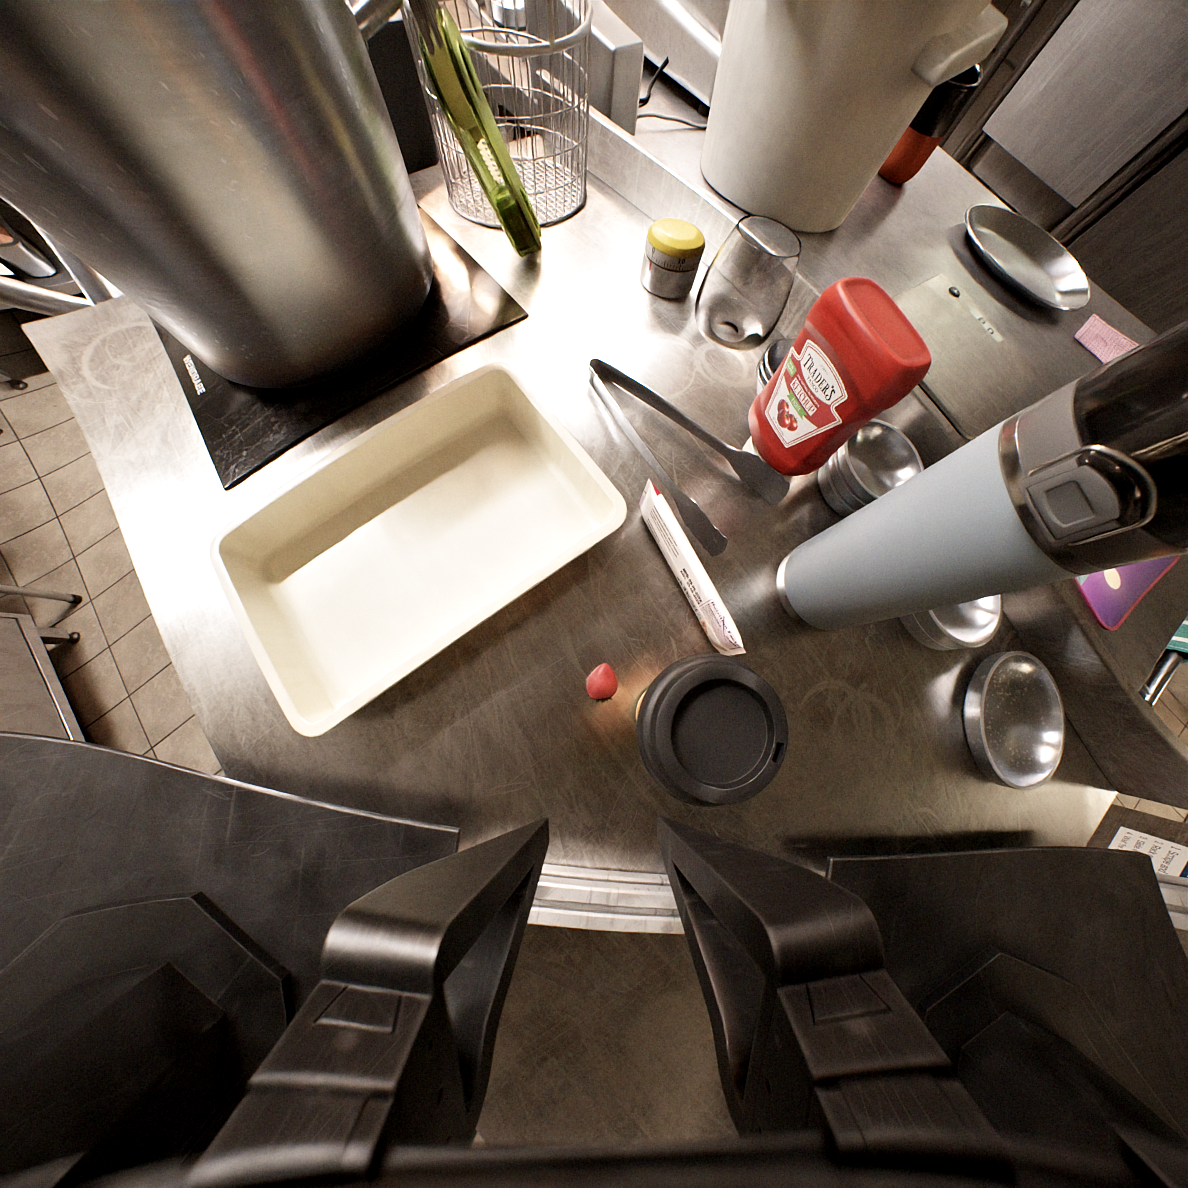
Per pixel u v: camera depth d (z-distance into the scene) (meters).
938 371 0.367
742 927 0.061
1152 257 0.850
